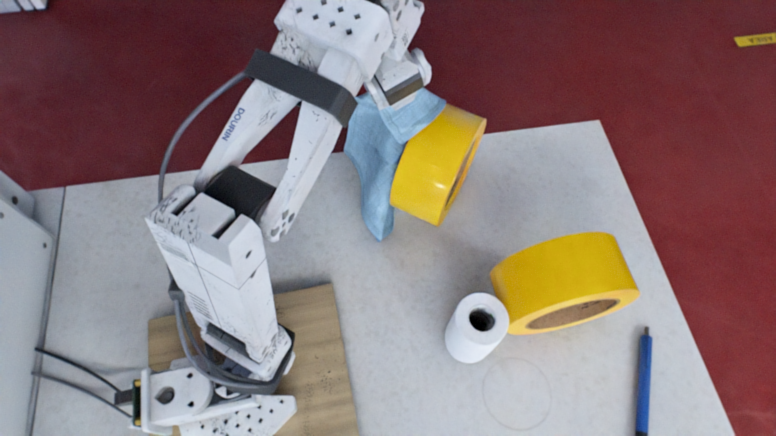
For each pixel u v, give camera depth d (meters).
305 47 0.278
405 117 0.448
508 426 0.456
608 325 0.499
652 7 1.983
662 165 1.654
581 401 0.467
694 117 1.745
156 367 0.462
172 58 1.817
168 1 1.945
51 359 0.474
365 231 0.540
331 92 0.267
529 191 0.566
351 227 0.542
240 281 0.255
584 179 0.574
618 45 1.889
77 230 0.534
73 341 0.482
